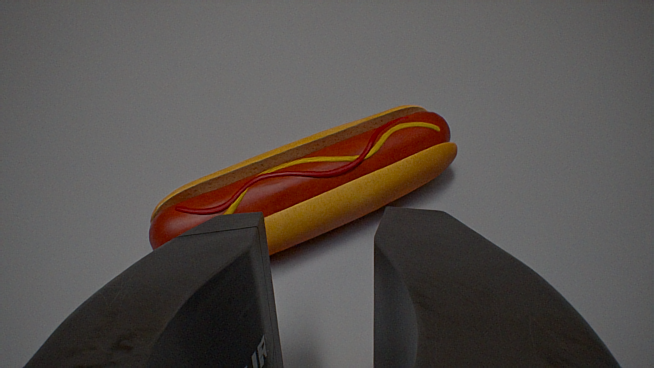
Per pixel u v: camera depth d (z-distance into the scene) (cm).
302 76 26.5
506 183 21.5
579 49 27.5
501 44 28.0
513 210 20.6
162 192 21.6
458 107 24.7
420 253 7.6
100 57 27.9
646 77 25.9
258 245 9.5
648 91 25.2
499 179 21.7
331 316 17.8
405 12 30.2
